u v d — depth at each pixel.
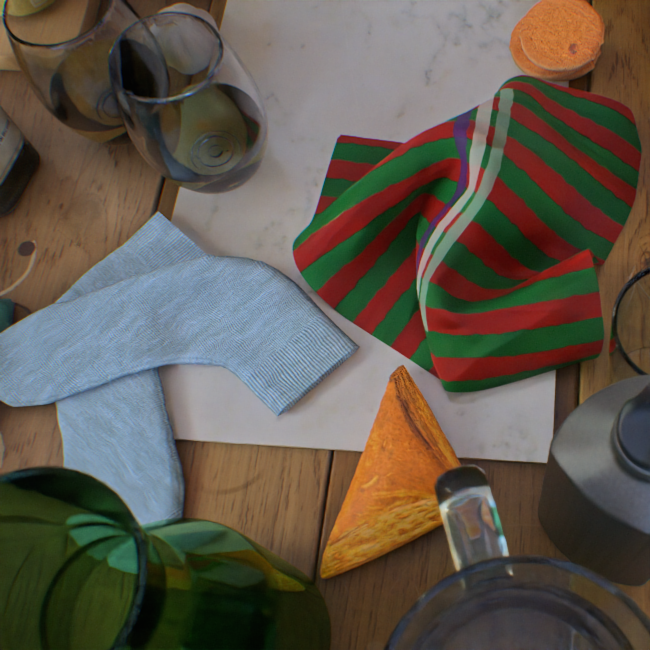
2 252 0.556
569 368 0.514
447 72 0.601
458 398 0.505
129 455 0.489
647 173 0.568
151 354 0.503
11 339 0.514
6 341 0.512
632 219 0.554
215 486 0.491
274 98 0.595
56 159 0.584
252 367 0.506
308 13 0.626
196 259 0.528
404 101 0.592
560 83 0.595
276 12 0.627
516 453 0.490
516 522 0.478
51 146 0.588
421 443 0.474
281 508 0.485
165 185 0.574
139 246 0.543
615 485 0.333
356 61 0.607
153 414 0.495
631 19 0.621
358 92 0.596
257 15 0.626
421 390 0.507
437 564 0.470
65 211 0.567
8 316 0.528
